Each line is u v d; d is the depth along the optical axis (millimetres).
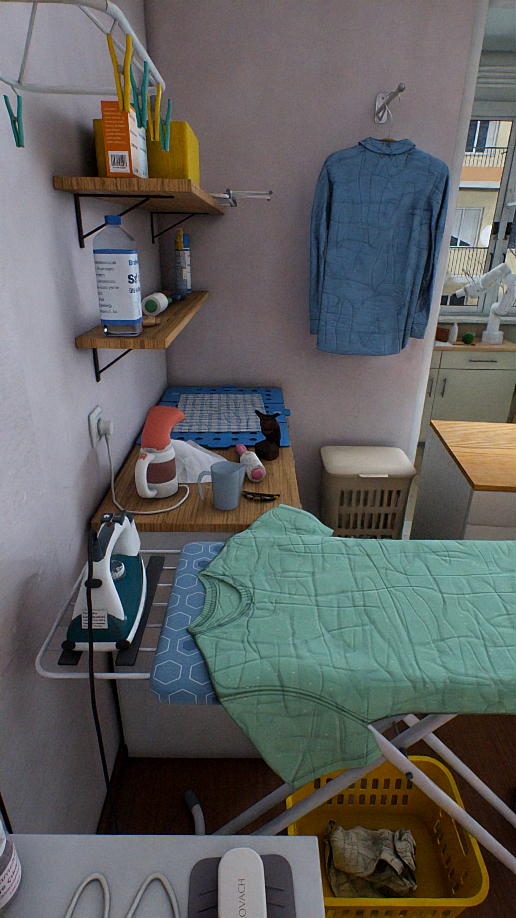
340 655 785
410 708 724
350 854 1230
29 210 863
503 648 809
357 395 2272
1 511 783
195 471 1372
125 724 1469
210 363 2207
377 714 720
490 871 1272
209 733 1488
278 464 1478
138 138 1017
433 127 1842
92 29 1172
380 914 1099
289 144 1862
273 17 1707
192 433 1674
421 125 1839
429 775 1338
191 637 824
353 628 843
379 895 1187
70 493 1076
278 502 1266
